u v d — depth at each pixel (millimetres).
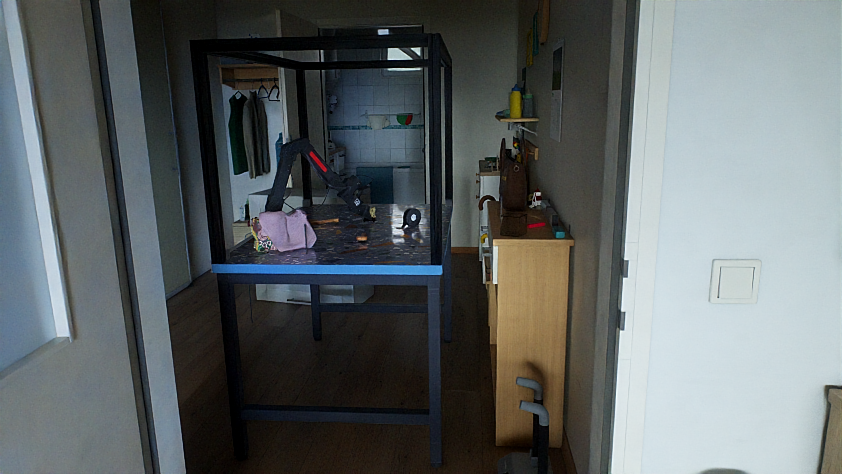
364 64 3128
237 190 5469
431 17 4981
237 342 2242
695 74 966
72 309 958
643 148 995
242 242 2477
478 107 5113
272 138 5331
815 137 972
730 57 956
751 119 974
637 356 1078
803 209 999
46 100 900
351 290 3958
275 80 4943
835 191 988
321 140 5188
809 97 959
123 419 1111
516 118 3340
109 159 1101
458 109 5131
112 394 1074
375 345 3399
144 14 3940
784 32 941
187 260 4540
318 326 3462
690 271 1039
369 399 2786
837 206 993
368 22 5031
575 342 2158
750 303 1034
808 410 1077
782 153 982
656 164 999
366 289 4169
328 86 6497
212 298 4286
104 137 1086
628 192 1014
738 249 1023
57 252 917
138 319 1177
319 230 2668
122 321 1111
